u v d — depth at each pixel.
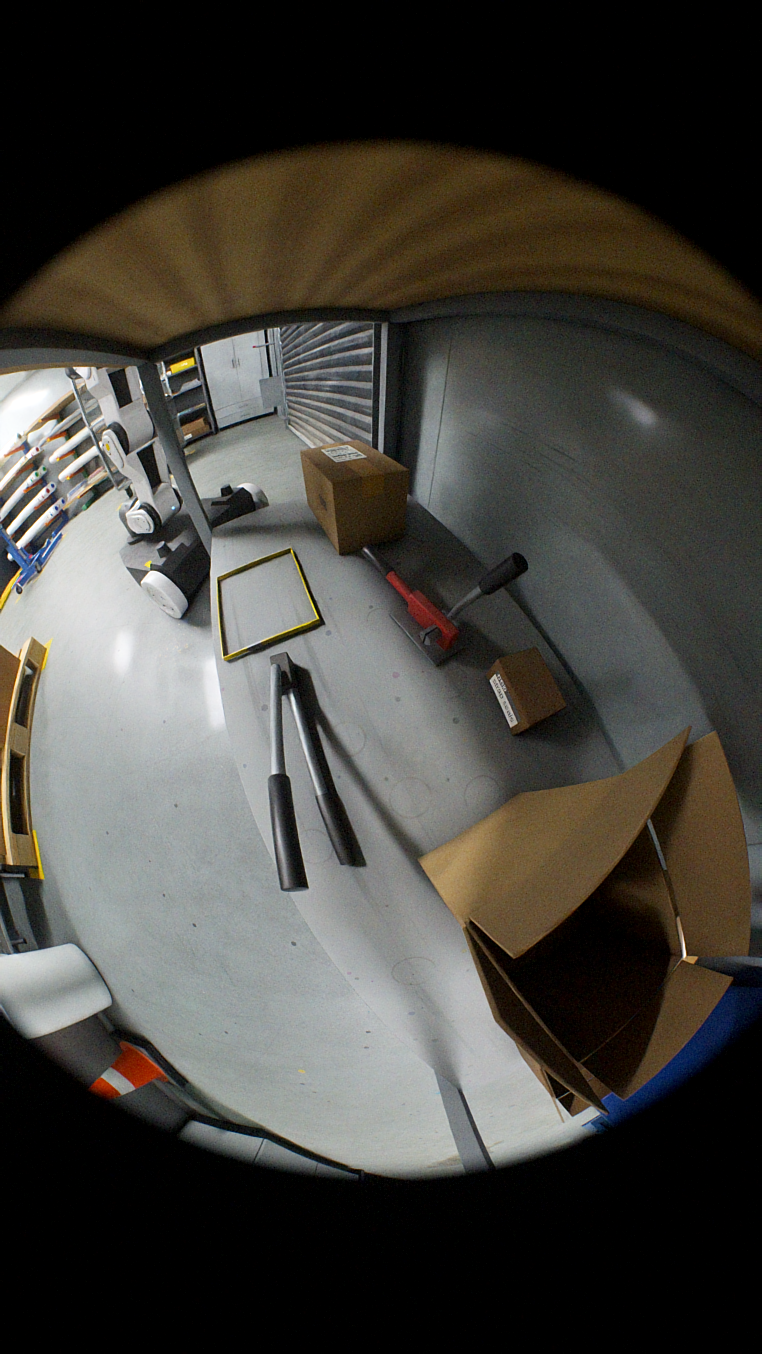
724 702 0.162
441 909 0.272
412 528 0.659
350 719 0.419
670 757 0.092
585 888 0.062
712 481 0.094
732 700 0.147
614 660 0.386
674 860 0.092
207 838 0.450
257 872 0.428
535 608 0.559
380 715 0.424
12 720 0.332
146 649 0.690
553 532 0.420
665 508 0.186
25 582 1.033
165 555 0.610
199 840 0.443
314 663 0.463
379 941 0.242
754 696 0.106
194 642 0.708
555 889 0.081
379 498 0.506
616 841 0.077
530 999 0.115
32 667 0.553
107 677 0.628
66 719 0.520
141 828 0.420
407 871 0.306
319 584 0.552
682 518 0.166
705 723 0.199
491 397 0.344
